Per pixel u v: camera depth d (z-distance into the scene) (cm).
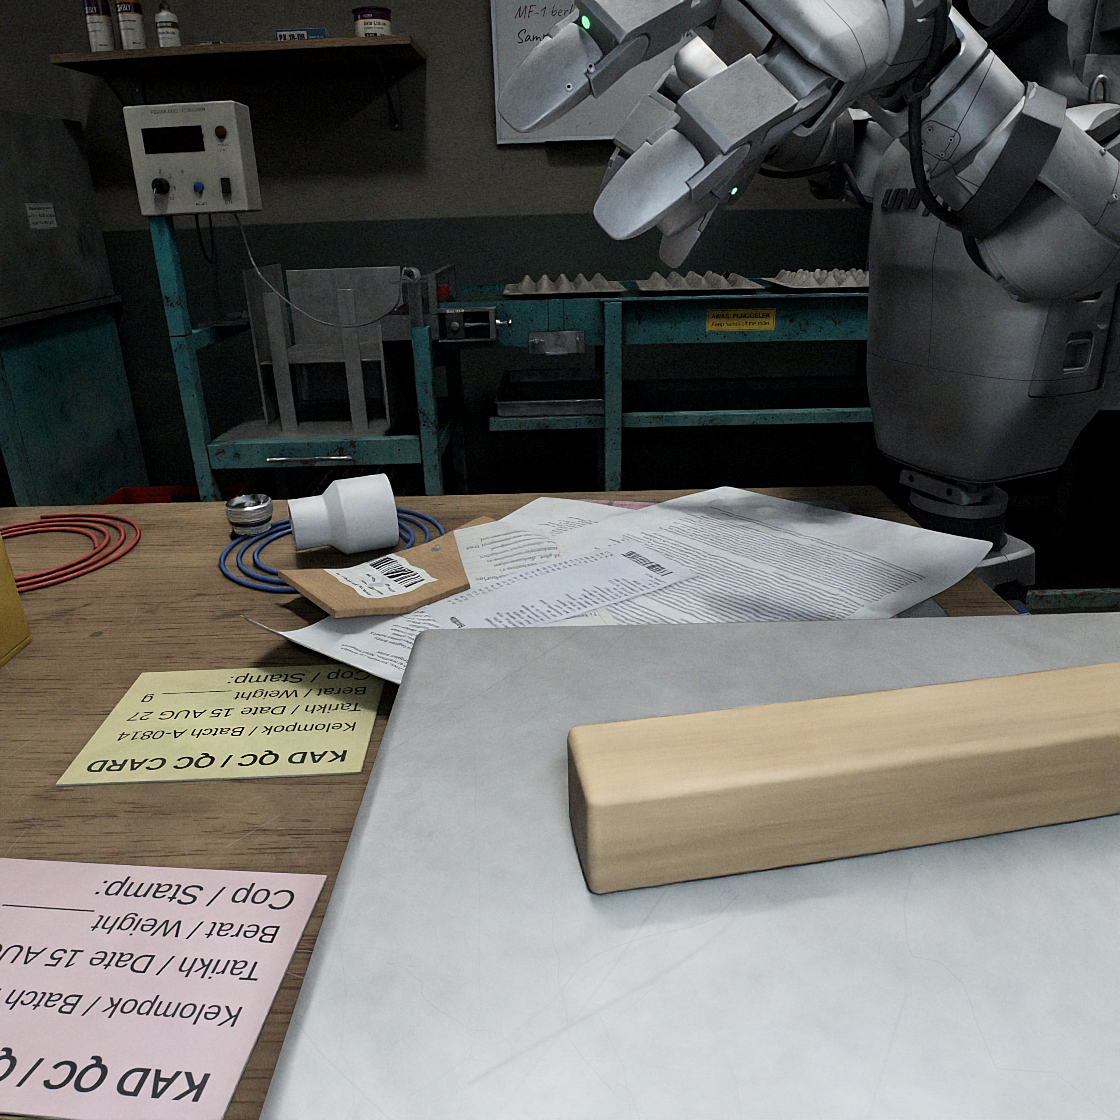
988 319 64.1
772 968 11.7
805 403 276.7
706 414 203.4
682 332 195.9
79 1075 21.7
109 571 54.4
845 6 31.7
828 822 13.2
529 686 19.0
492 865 13.8
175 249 185.6
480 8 233.4
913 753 13.0
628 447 282.6
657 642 20.8
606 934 12.4
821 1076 10.2
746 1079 10.2
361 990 11.6
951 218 44.9
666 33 31.1
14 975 24.8
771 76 30.4
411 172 250.1
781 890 13.1
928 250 66.7
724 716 14.1
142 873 28.8
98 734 36.8
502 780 15.9
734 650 20.3
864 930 12.3
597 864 12.8
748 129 29.0
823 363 271.6
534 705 18.3
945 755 13.1
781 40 31.8
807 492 65.5
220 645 44.5
